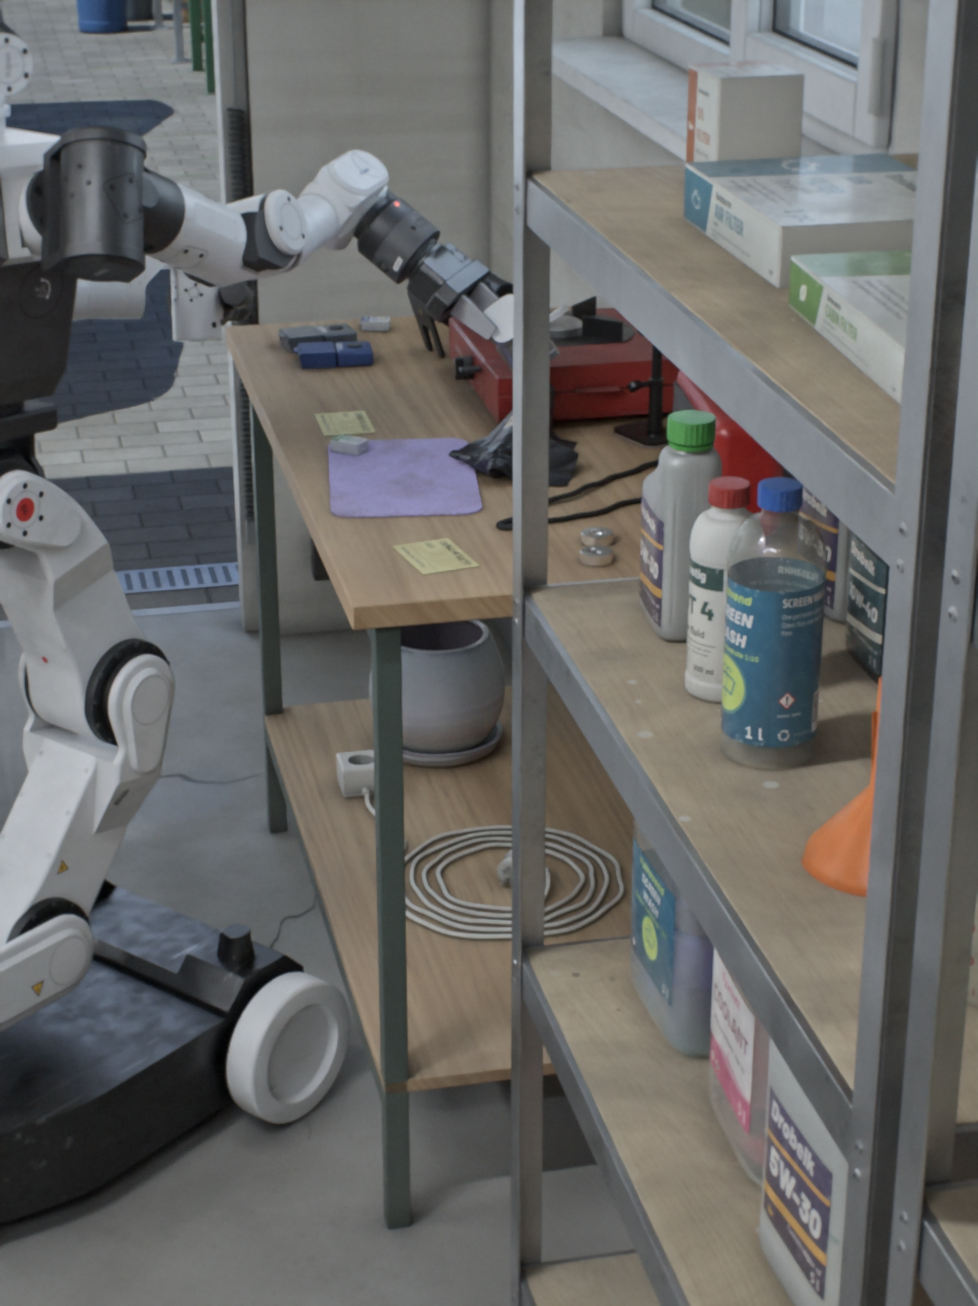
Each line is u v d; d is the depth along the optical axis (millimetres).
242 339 3605
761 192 1898
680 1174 2167
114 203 2546
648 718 2086
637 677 2169
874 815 1431
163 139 9611
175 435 5981
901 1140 1434
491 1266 2900
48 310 2710
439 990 3080
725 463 2710
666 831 1911
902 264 1716
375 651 2658
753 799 1938
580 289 3891
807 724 1983
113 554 5193
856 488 1424
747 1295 2008
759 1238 2080
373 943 3193
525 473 2340
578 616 2307
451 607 2624
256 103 4347
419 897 3303
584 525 2835
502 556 2738
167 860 3875
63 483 5637
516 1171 2632
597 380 3172
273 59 4323
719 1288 2016
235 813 4032
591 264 1988
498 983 3096
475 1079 2908
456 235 4524
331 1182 3059
